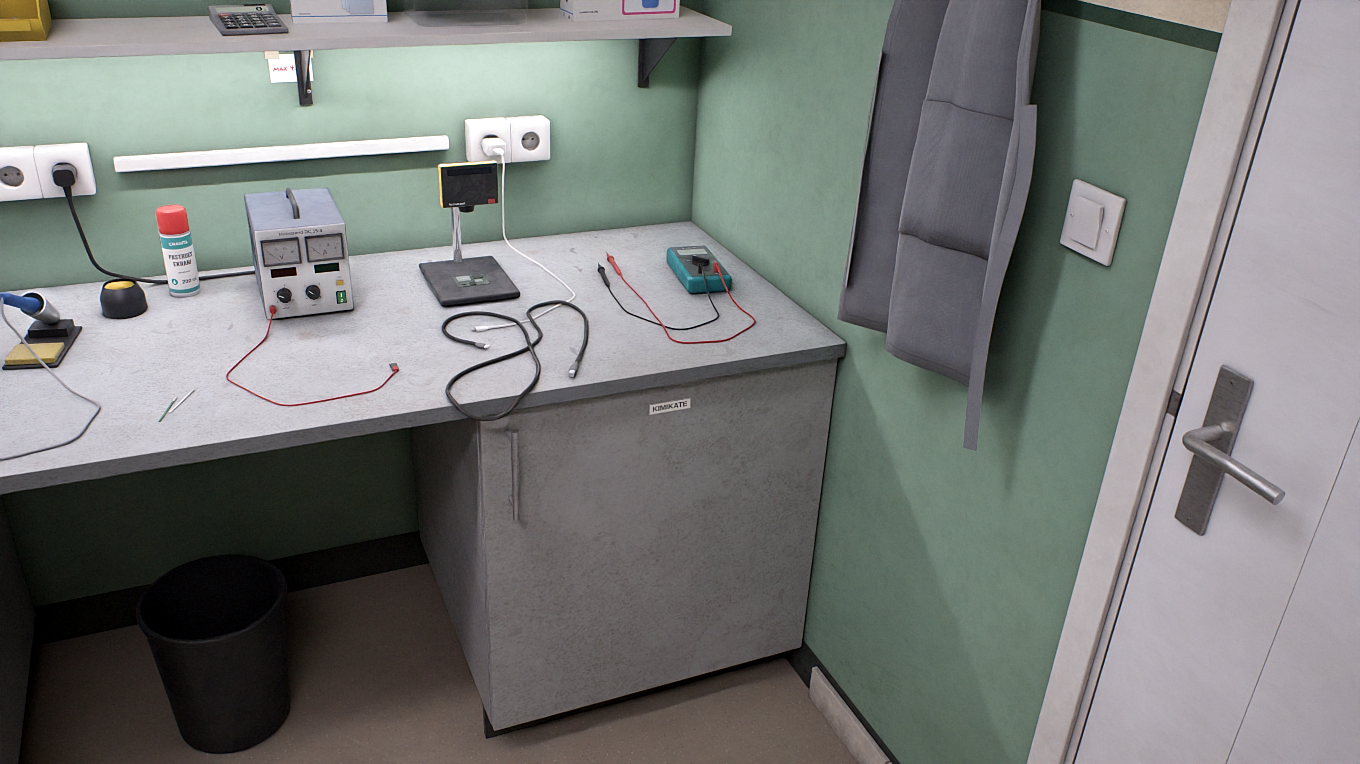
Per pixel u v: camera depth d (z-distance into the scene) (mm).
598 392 1777
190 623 2143
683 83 2332
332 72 2039
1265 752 1244
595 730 2171
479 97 2171
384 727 2154
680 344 1906
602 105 2281
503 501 1823
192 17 1893
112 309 1887
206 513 2335
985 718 1734
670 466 1933
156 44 1689
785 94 2013
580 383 1761
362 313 1963
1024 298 1500
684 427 1906
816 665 2251
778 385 1949
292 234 1860
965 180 1480
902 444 1833
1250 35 1111
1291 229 1115
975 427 1491
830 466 2070
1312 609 1160
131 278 2002
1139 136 1275
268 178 2078
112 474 1514
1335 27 1040
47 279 2002
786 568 2169
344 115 2083
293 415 1630
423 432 2282
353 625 2415
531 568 1910
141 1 1865
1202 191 1193
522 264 2206
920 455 1789
